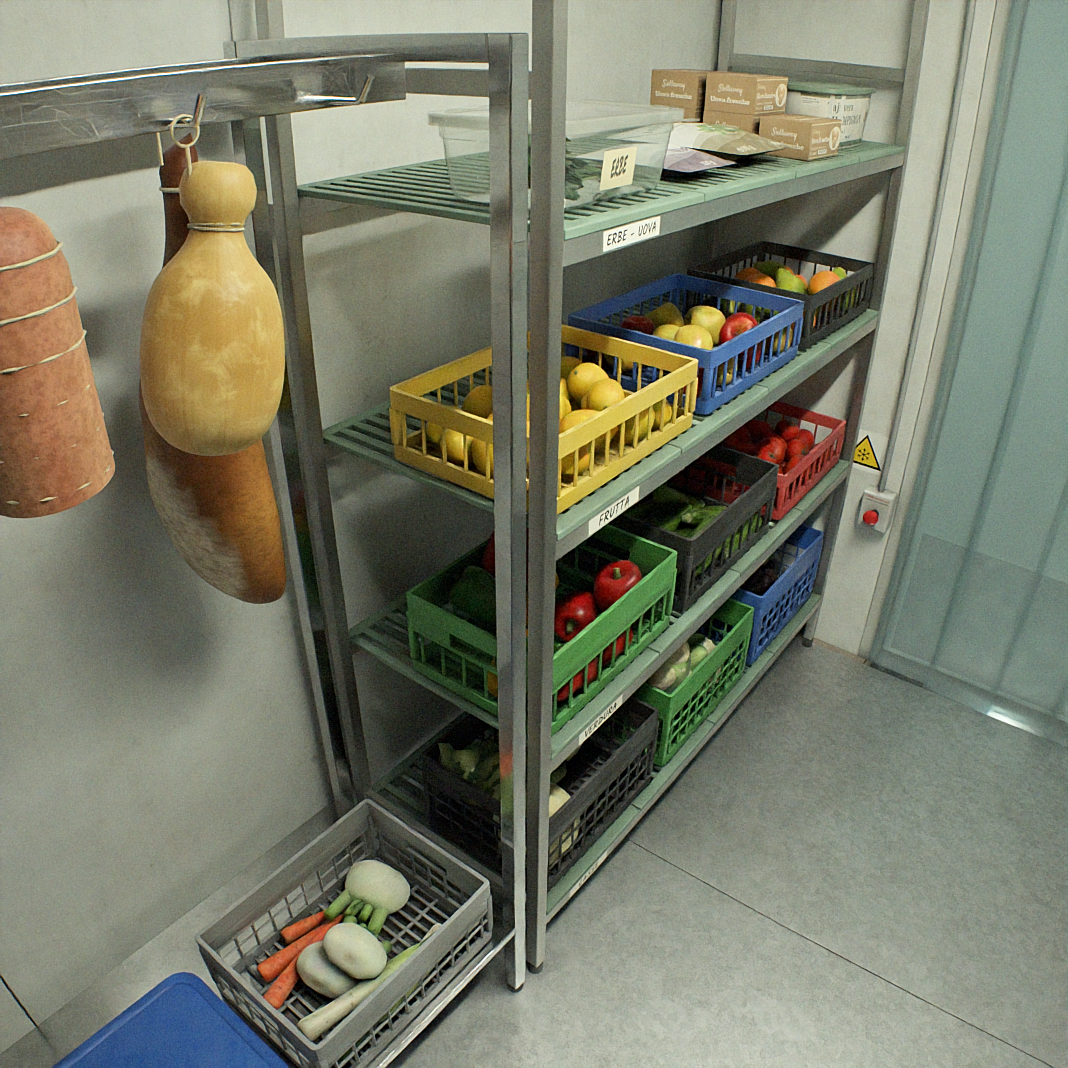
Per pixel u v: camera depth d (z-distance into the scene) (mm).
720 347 1439
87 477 663
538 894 1540
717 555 1771
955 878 1869
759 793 2114
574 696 1497
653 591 1545
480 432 1186
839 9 1850
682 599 1682
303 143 1245
